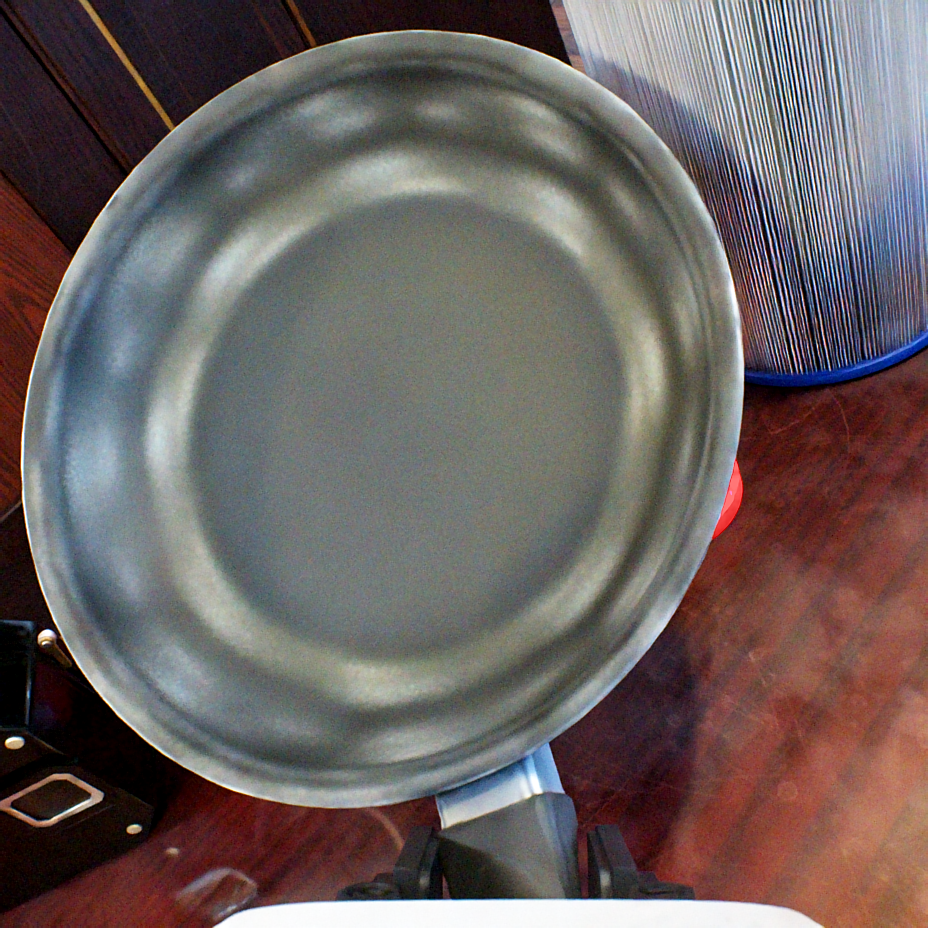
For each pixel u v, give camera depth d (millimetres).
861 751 278
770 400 371
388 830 318
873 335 347
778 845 271
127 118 1157
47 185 1132
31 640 318
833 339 362
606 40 293
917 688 283
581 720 317
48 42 1071
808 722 289
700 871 274
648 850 283
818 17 263
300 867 322
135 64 1144
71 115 1123
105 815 333
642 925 137
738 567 331
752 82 276
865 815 267
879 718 282
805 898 260
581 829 294
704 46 274
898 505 323
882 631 298
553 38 1606
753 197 307
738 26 265
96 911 341
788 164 295
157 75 1165
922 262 332
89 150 1150
